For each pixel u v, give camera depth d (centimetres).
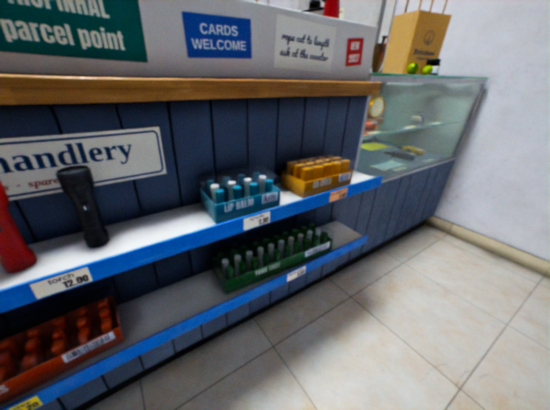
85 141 45.2
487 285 124.3
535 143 124.1
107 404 76.6
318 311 108.4
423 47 122.6
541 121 120.8
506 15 122.5
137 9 41.9
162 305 62.0
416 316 106.8
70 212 48.5
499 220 142.5
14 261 39.3
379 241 135.6
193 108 53.6
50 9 36.8
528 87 121.8
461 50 139.1
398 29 122.2
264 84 56.0
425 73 111.9
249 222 55.0
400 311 109.0
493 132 135.8
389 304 112.3
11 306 35.9
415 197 139.3
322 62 67.1
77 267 38.7
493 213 144.0
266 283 67.3
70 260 42.7
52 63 39.0
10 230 38.1
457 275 130.1
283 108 66.4
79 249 45.5
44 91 36.9
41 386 45.8
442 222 167.1
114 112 46.0
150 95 44.6
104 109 45.0
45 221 46.8
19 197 43.3
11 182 41.9
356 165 96.0
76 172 39.6
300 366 87.4
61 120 42.3
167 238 49.1
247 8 51.4
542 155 123.1
